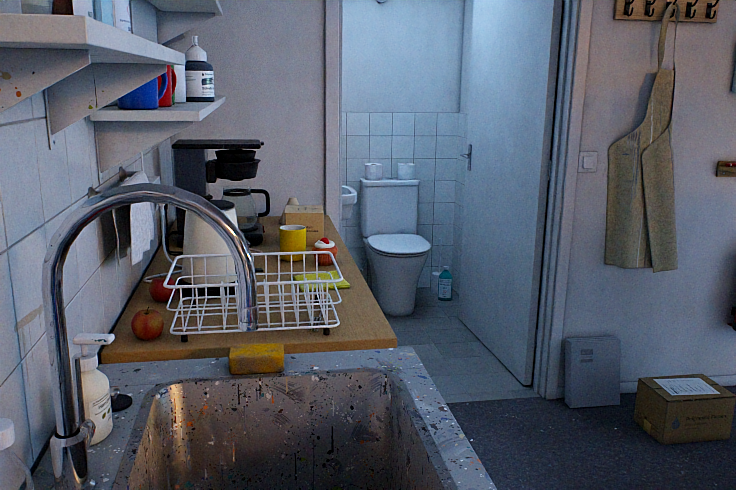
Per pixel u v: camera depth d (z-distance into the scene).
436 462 0.916
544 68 2.830
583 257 2.901
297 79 2.511
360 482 1.241
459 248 4.458
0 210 0.806
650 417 2.727
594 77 2.710
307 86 2.523
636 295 2.993
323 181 2.623
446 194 4.521
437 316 4.086
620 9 2.641
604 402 2.970
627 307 3.000
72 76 0.992
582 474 2.453
